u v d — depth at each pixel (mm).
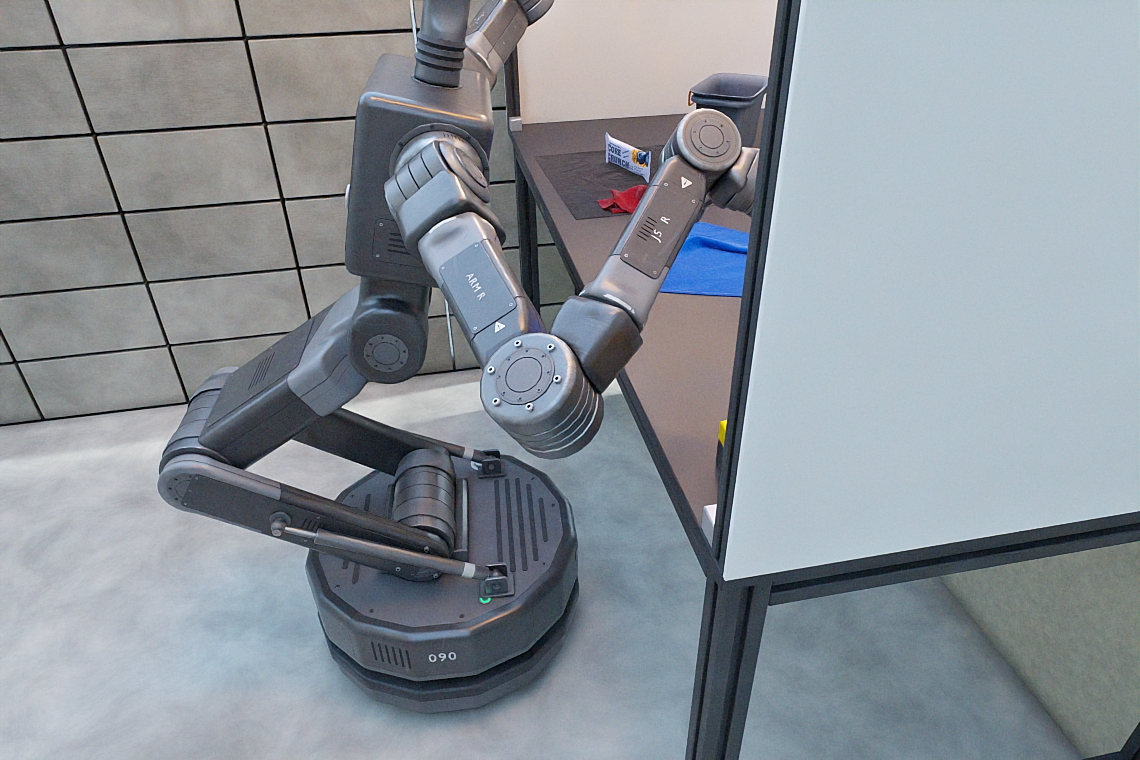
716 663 733
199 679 1502
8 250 1964
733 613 695
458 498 1505
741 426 564
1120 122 479
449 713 1434
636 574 1715
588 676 1497
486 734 1398
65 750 1382
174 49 1801
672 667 1512
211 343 2214
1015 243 513
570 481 1982
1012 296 538
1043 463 643
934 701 1443
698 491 739
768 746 1372
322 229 2102
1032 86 453
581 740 1386
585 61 1808
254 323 2208
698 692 804
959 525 666
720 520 639
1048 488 663
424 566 1300
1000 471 638
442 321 2330
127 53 1786
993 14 425
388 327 1105
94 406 2244
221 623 1615
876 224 484
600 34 1783
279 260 2124
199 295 2130
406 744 1384
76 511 1910
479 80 1116
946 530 666
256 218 2050
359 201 977
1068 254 527
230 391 1272
